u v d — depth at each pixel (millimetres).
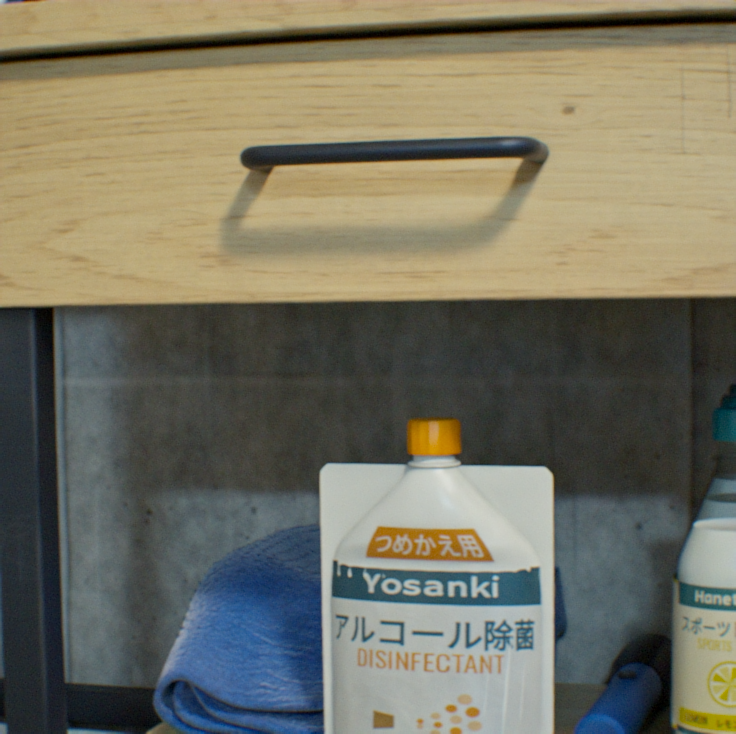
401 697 837
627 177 744
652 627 1152
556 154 751
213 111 793
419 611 836
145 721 1199
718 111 732
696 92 734
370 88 773
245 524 1227
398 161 735
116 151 807
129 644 1255
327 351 1205
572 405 1161
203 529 1236
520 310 1168
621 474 1154
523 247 757
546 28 769
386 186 773
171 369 1237
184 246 800
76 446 1260
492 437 1176
